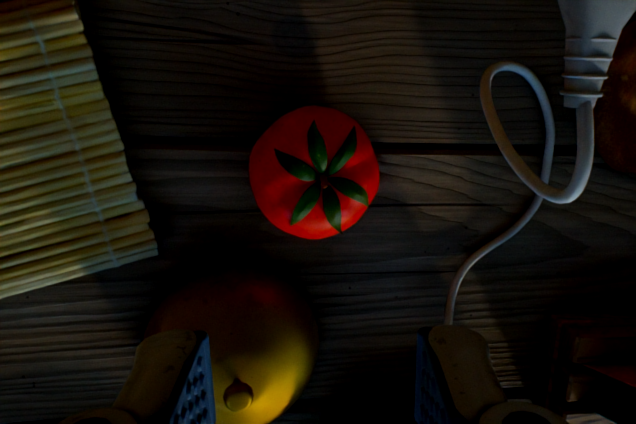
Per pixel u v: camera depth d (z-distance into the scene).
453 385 0.106
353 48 0.279
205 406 0.122
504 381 0.351
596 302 0.348
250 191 0.290
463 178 0.310
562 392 0.331
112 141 0.261
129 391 0.107
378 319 0.324
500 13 0.288
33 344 0.291
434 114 0.296
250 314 0.264
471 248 0.322
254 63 0.273
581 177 0.180
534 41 0.295
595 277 0.342
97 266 0.277
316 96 0.282
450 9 0.283
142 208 0.273
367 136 0.268
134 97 0.267
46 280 0.275
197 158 0.280
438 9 0.282
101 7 0.255
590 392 0.328
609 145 0.304
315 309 0.315
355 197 0.254
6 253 0.268
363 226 0.306
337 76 0.281
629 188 0.330
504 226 0.322
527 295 0.337
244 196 0.290
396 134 0.295
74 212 0.267
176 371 0.111
